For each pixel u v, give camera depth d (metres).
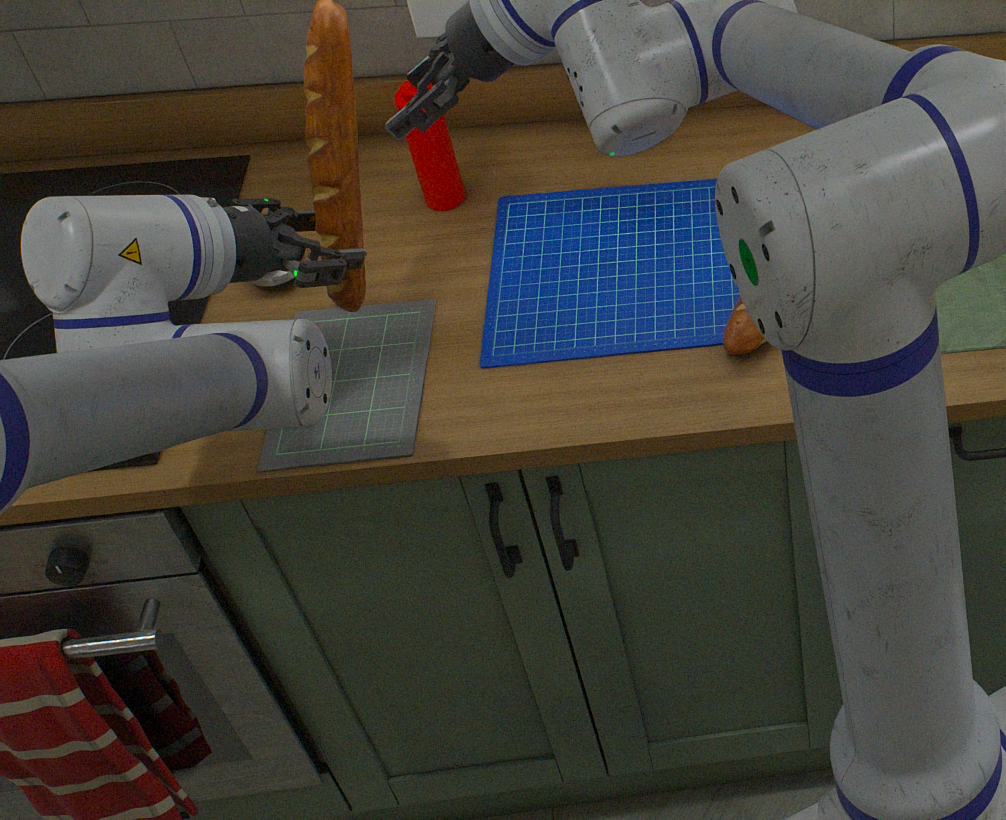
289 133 1.892
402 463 1.535
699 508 1.713
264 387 1.281
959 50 1.007
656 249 1.774
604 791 2.220
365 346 1.646
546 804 2.218
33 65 1.779
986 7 1.951
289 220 1.538
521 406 1.595
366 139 1.909
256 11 1.777
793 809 2.243
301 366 1.310
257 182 1.842
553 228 1.795
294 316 1.676
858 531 0.980
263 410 1.300
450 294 1.713
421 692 1.885
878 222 0.853
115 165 1.846
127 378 1.043
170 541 1.554
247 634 1.759
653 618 1.855
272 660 1.772
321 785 1.991
